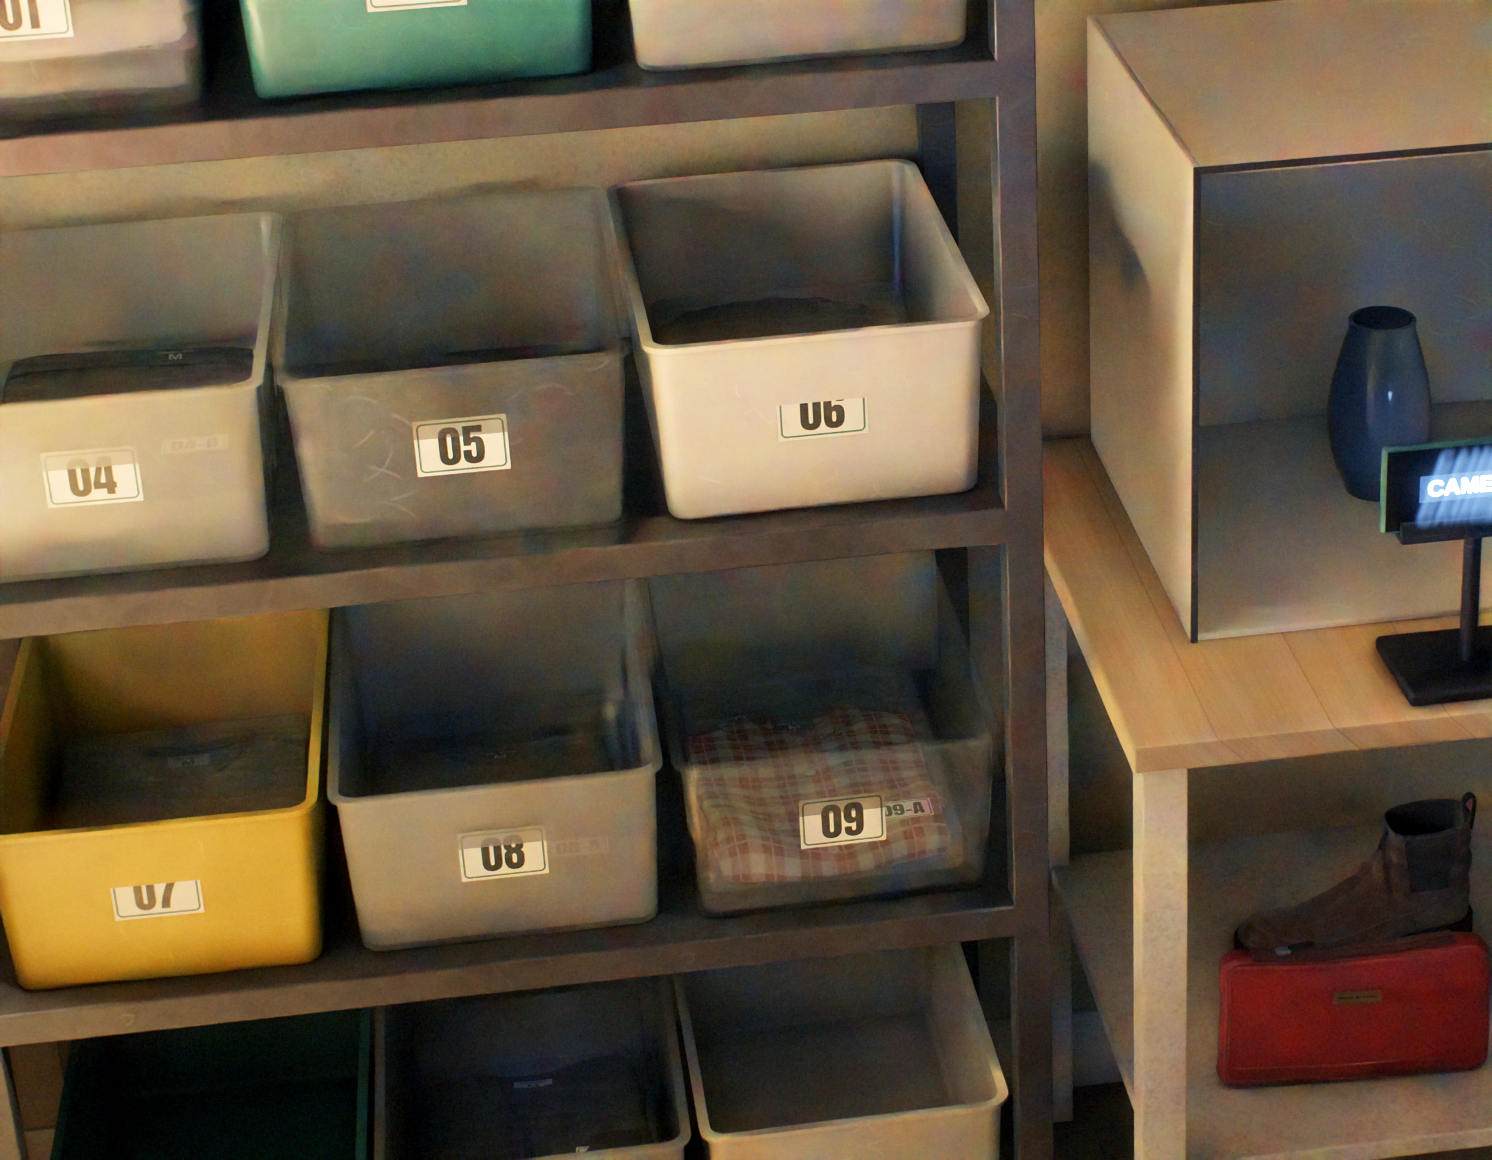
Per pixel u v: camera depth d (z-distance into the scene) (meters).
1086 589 2.630
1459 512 2.415
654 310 2.756
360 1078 2.779
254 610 2.399
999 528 2.457
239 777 2.754
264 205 2.725
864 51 2.327
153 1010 2.532
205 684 2.844
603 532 2.440
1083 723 3.052
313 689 2.859
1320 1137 2.638
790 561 2.444
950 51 2.319
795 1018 3.082
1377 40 2.633
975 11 2.407
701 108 2.283
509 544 2.428
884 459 2.451
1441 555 2.648
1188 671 2.496
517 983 2.568
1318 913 2.861
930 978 3.075
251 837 2.502
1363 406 2.693
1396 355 2.680
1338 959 2.660
